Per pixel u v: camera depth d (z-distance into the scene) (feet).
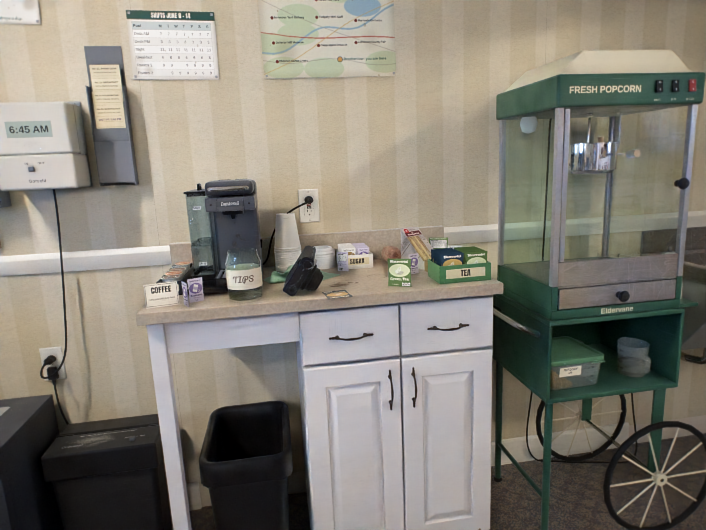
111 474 5.077
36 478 5.031
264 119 5.405
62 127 4.709
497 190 6.015
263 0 5.172
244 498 4.773
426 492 4.881
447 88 5.679
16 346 5.413
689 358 6.651
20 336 5.401
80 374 5.586
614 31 5.887
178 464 4.383
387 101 5.592
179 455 4.375
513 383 6.561
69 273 5.364
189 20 5.090
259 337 4.327
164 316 4.008
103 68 5.014
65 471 4.956
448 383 4.673
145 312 4.010
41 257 5.248
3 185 4.717
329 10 5.300
